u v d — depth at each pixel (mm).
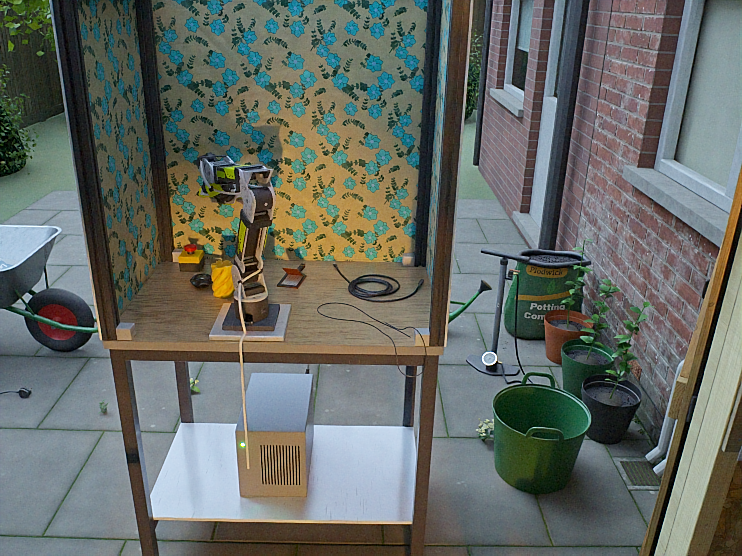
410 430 2497
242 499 2131
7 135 6461
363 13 1979
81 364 3308
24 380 3156
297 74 2048
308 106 2087
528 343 3630
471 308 4023
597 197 3588
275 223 2242
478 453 2740
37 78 9144
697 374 1321
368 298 2021
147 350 1762
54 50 8890
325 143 2135
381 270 2229
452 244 1637
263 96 2074
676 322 2651
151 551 2050
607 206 3432
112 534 2273
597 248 3568
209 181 1803
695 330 1401
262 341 1755
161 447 2722
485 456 2723
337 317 1897
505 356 3492
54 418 2883
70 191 6140
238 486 2187
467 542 2286
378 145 2139
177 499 2122
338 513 2085
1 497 2420
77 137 1524
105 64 1716
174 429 2842
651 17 2925
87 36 1597
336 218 2237
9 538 2237
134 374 3236
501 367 3364
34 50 9031
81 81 1479
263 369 3313
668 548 1430
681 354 2601
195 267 2170
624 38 3234
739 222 1251
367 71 2046
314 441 2421
